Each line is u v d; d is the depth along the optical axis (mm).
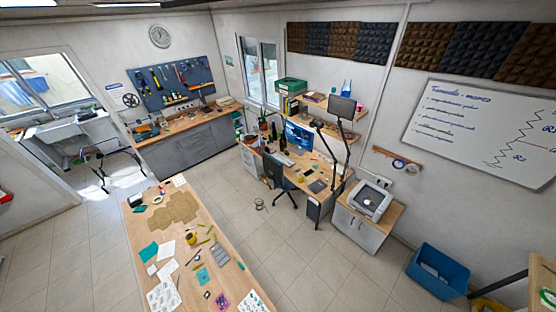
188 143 3294
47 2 1230
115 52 2540
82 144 4029
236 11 2596
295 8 1903
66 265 2271
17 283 2138
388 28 1404
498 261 1598
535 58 992
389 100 1656
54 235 2597
